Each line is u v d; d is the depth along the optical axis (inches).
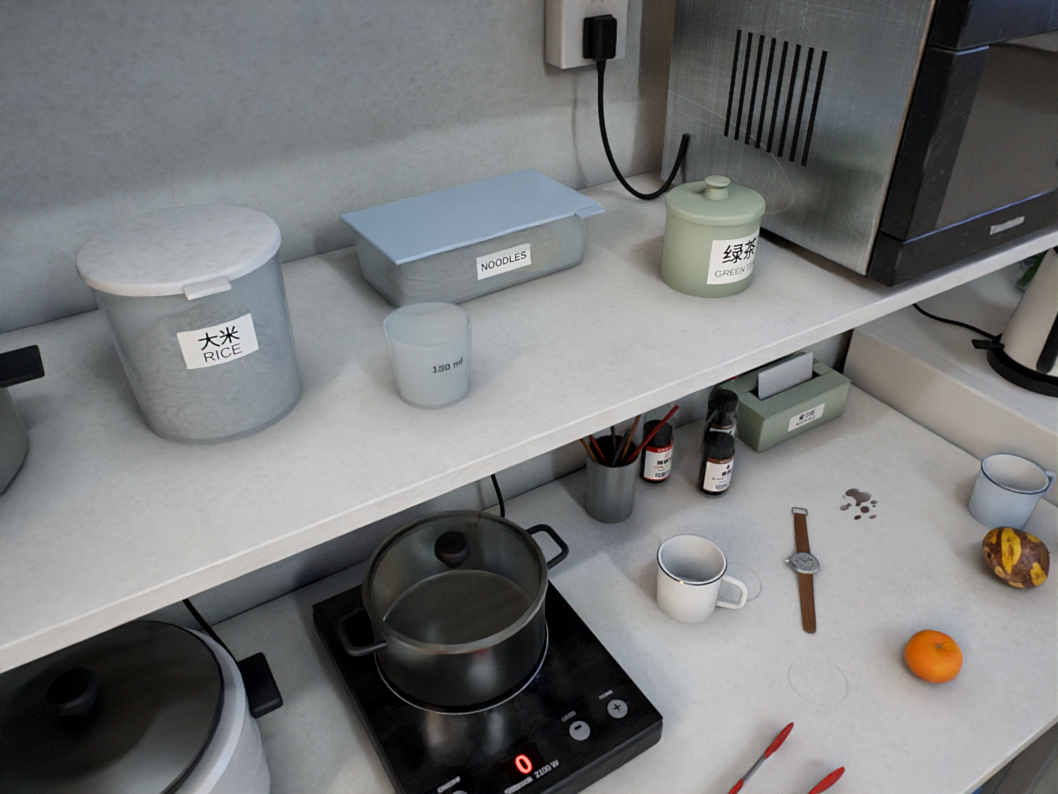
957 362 53.98
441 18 32.20
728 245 29.51
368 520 22.09
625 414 25.70
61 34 25.96
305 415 25.02
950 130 27.03
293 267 33.33
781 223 33.62
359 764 35.24
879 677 38.47
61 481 22.64
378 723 34.32
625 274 32.45
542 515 47.68
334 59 30.81
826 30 28.89
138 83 27.78
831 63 29.14
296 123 31.26
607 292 31.24
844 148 29.82
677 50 35.61
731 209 29.26
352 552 44.35
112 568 19.97
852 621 41.15
